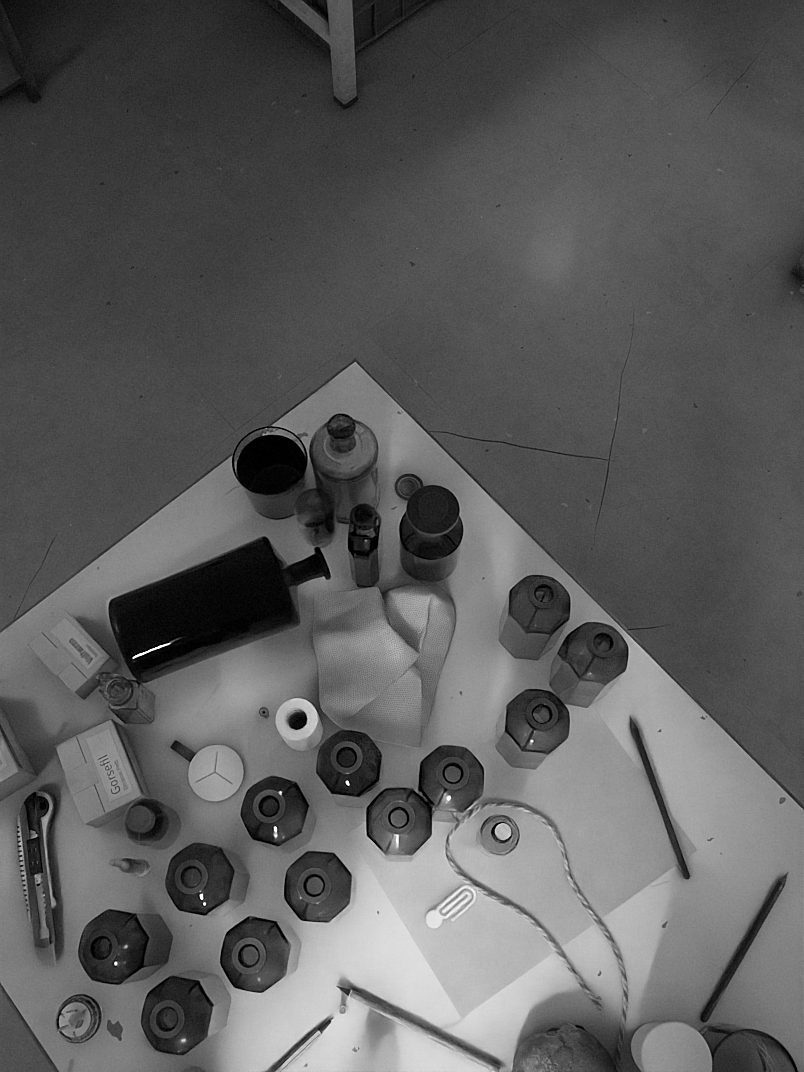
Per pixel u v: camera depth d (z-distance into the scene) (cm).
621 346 217.4
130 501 207.4
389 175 235.1
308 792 111.7
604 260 225.3
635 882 107.5
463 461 208.7
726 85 242.0
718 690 190.5
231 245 229.3
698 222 228.2
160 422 213.7
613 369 215.4
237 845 109.9
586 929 106.0
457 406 213.2
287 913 107.3
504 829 100.0
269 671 116.6
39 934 106.4
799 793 183.5
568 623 117.8
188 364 218.5
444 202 232.0
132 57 250.1
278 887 108.2
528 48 247.7
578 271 224.4
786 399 211.8
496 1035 102.7
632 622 195.6
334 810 110.9
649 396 212.9
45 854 109.1
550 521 203.5
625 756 112.2
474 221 229.9
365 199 232.9
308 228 230.4
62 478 209.6
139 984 105.2
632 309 220.6
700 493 204.8
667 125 238.2
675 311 220.1
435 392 214.5
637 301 221.3
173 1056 102.7
